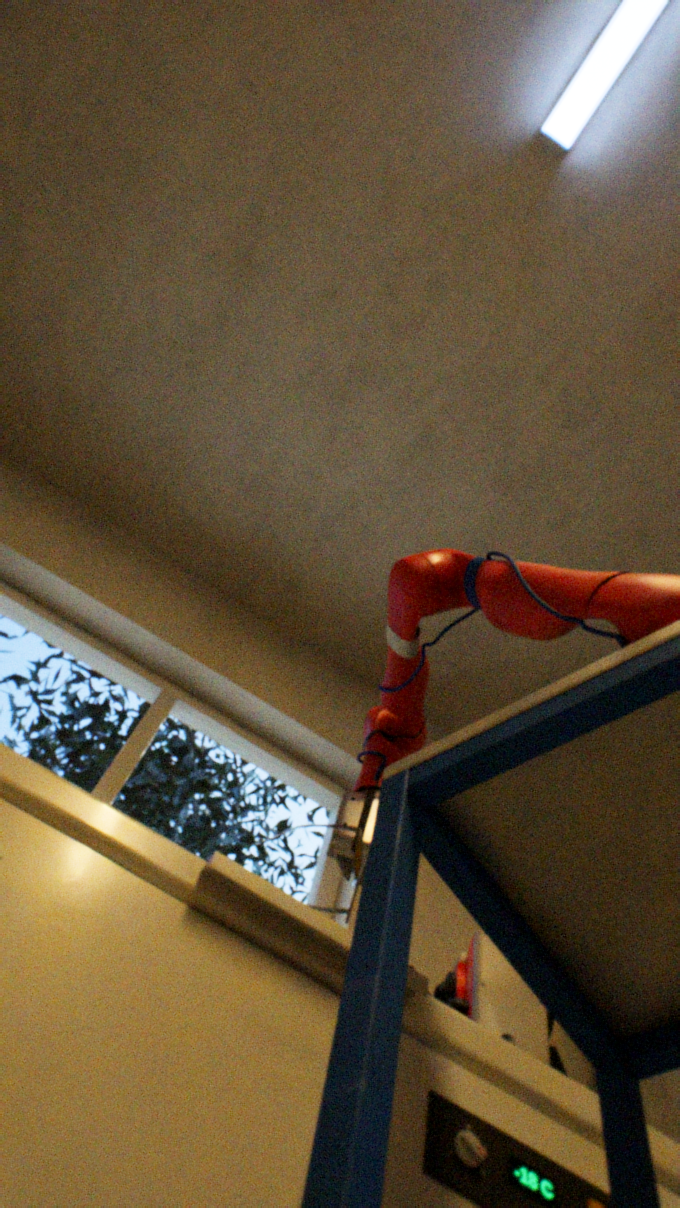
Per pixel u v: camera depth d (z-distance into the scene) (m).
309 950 0.898
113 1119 0.673
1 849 0.799
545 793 0.635
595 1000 0.707
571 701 0.582
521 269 2.226
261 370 2.425
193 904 0.876
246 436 2.508
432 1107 0.836
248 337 2.394
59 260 2.387
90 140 2.254
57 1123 0.649
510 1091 0.916
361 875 1.190
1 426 2.608
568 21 2.005
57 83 2.212
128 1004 0.751
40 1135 0.637
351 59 2.097
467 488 2.474
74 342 2.473
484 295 2.263
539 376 2.323
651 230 2.149
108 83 2.195
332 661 2.759
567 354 2.291
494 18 2.023
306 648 2.733
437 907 2.138
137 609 2.403
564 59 2.035
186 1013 0.774
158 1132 0.683
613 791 0.626
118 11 2.129
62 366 2.506
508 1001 1.167
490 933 0.664
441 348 2.331
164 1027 0.753
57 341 2.479
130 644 2.377
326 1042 0.830
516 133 2.108
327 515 2.570
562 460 2.404
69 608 2.358
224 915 0.879
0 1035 0.675
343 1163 0.385
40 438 2.606
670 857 0.641
